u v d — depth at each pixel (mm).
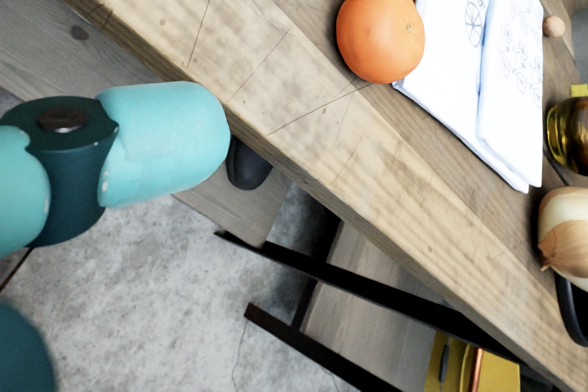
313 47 206
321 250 943
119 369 766
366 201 214
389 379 976
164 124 72
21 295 687
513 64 352
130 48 163
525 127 341
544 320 339
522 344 307
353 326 925
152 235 846
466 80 294
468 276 270
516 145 321
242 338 944
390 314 1016
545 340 334
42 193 57
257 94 178
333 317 890
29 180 56
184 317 863
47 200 58
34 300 698
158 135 71
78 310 738
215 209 790
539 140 349
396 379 992
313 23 209
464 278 266
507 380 1287
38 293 703
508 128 318
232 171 799
